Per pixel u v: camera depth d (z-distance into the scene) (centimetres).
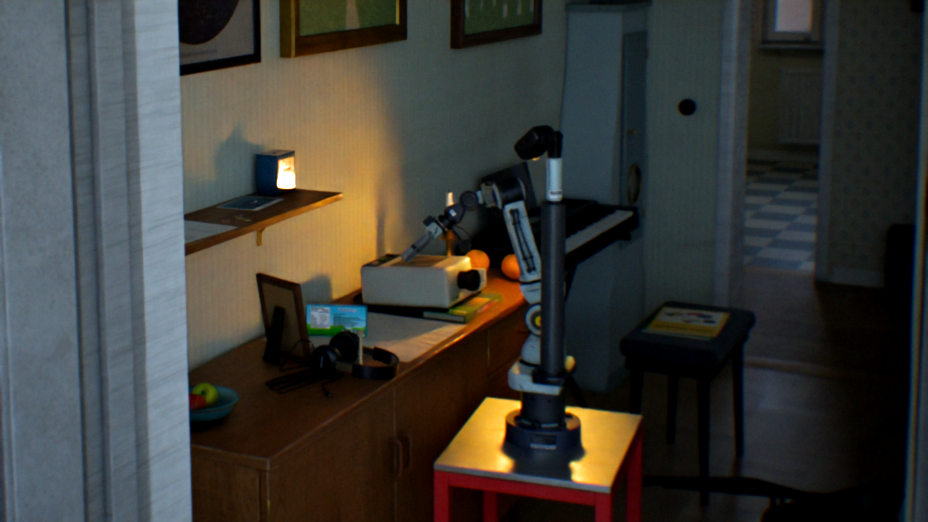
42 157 141.0
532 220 474.3
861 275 693.5
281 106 351.7
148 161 161.7
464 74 451.7
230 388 306.5
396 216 414.3
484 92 467.3
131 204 159.3
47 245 142.6
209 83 322.5
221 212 318.1
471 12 448.0
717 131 558.8
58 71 142.1
